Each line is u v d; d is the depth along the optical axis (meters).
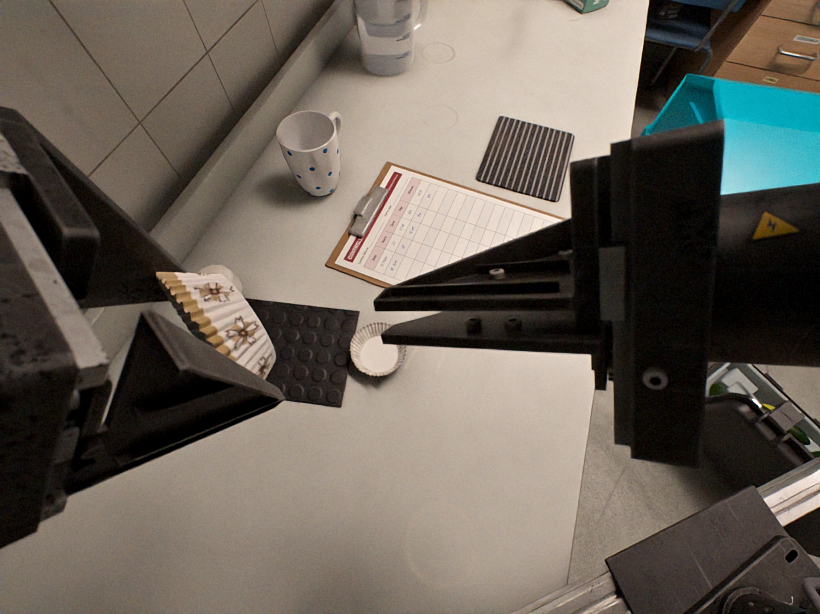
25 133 0.104
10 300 0.072
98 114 0.403
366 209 0.570
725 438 1.044
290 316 0.505
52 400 0.072
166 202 0.530
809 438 1.261
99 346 0.076
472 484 0.423
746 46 1.496
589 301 0.113
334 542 0.397
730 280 0.102
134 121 0.443
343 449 0.437
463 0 0.845
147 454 0.123
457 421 0.452
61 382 0.070
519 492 0.420
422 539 0.400
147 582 0.380
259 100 0.603
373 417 0.453
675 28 1.582
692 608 0.345
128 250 0.156
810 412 1.355
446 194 0.597
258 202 0.591
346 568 0.388
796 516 0.387
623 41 0.787
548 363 0.485
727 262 0.103
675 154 0.088
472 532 0.403
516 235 0.565
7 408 0.066
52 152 0.117
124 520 0.403
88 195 0.131
